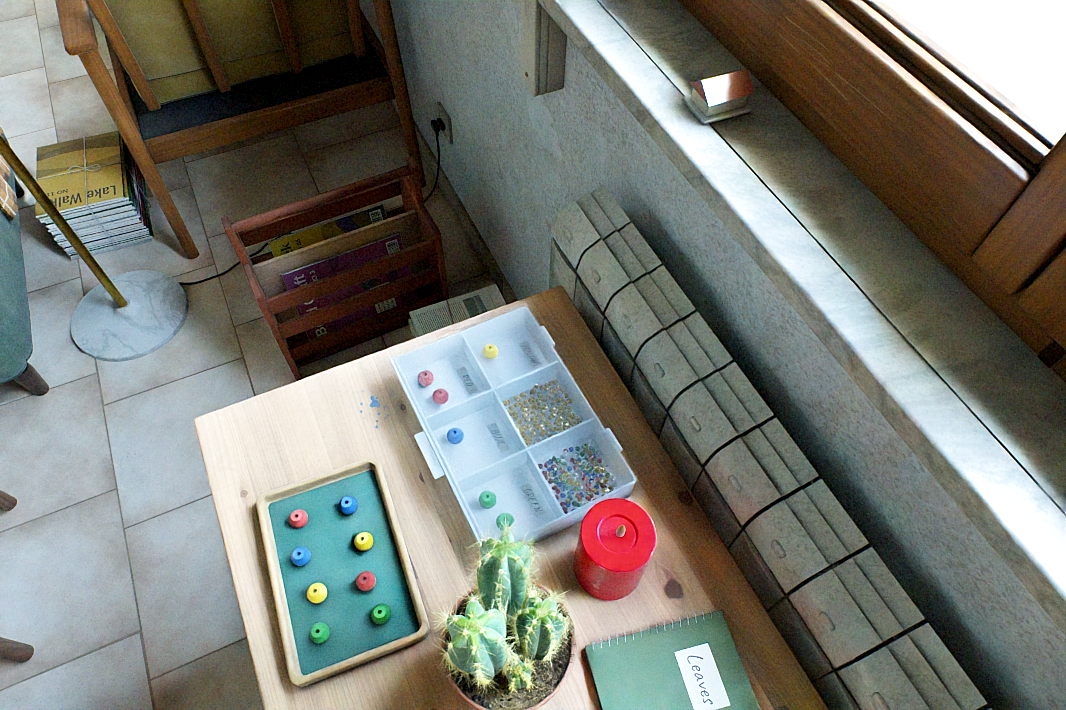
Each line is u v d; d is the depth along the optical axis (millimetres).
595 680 701
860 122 682
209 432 852
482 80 1427
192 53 1676
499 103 1382
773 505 768
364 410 871
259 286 1515
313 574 755
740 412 799
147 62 1656
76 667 1374
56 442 1631
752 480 767
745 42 790
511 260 1703
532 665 634
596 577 703
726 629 729
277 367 1750
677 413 841
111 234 1900
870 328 629
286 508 794
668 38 859
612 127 988
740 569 774
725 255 842
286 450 841
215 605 1441
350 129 2229
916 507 691
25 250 1940
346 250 1620
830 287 653
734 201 711
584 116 1057
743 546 797
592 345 929
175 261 1928
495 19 1245
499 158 1506
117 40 1530
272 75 1837
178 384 1720
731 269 840
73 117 2239
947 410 585
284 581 751
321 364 1757
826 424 777
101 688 1355
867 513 766
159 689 1355
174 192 2068
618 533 677
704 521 801
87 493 1566
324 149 2177
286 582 750
